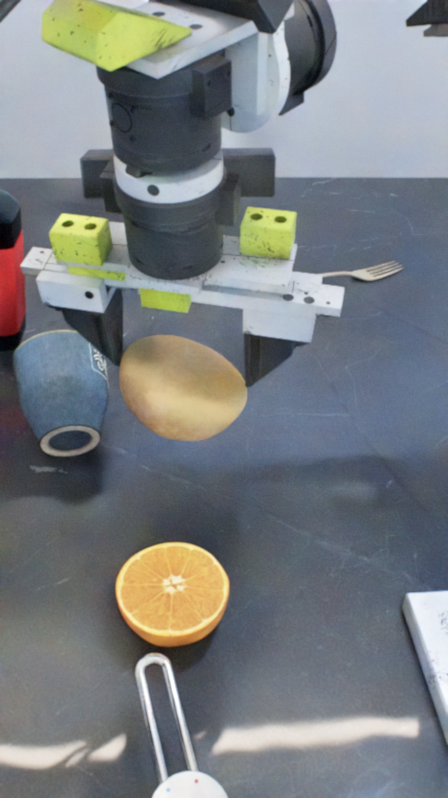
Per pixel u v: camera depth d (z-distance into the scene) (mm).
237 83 346
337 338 710
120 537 493
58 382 527
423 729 388
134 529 500
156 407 422
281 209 973
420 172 1085
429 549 492
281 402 623
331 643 430
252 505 522
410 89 1003
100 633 432
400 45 964
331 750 378
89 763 369
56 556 478
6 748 374
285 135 1032
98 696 399
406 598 441
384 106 1016
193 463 556
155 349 447
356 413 613
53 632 431
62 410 522
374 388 643
